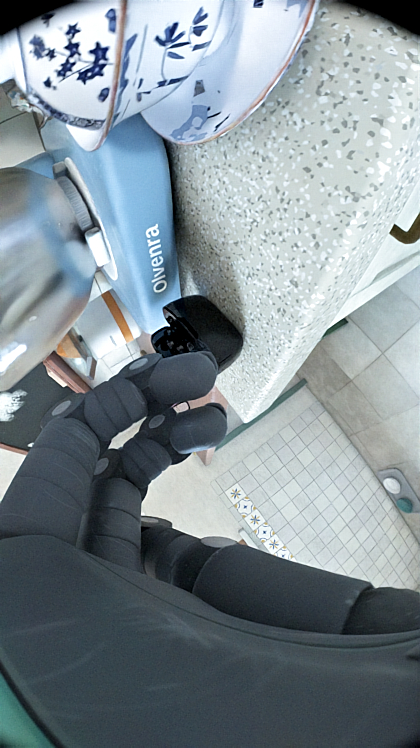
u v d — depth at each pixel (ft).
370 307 2.802
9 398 1.958
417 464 3.213
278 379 0.531
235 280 0.414
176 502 4.278
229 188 0.273
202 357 0.287
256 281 0.366
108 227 0.407
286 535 4.030
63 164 0.390
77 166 0.341
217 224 0.351
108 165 0.246
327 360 4.230
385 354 2.978
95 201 0.379
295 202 0.211
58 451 0.197
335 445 4.748
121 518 0.232
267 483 4.438
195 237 0.432
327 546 3.910
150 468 0.306
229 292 0.457
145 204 0.335
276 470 4.539
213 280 0.480
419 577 3.379
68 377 2.063
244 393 0.697
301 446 4.736
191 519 4.160
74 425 0.236
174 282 0.551
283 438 4.798
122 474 0.289
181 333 0.574
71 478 0.187
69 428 0.228
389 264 0.919
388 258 0.803
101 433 0.270
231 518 4.186
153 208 0.351
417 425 2.946
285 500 4.305
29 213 0.311
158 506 4.233
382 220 0.182
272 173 0.204
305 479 4.468
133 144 0.237
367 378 3.544
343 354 3.779
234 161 0.229
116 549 0.196
